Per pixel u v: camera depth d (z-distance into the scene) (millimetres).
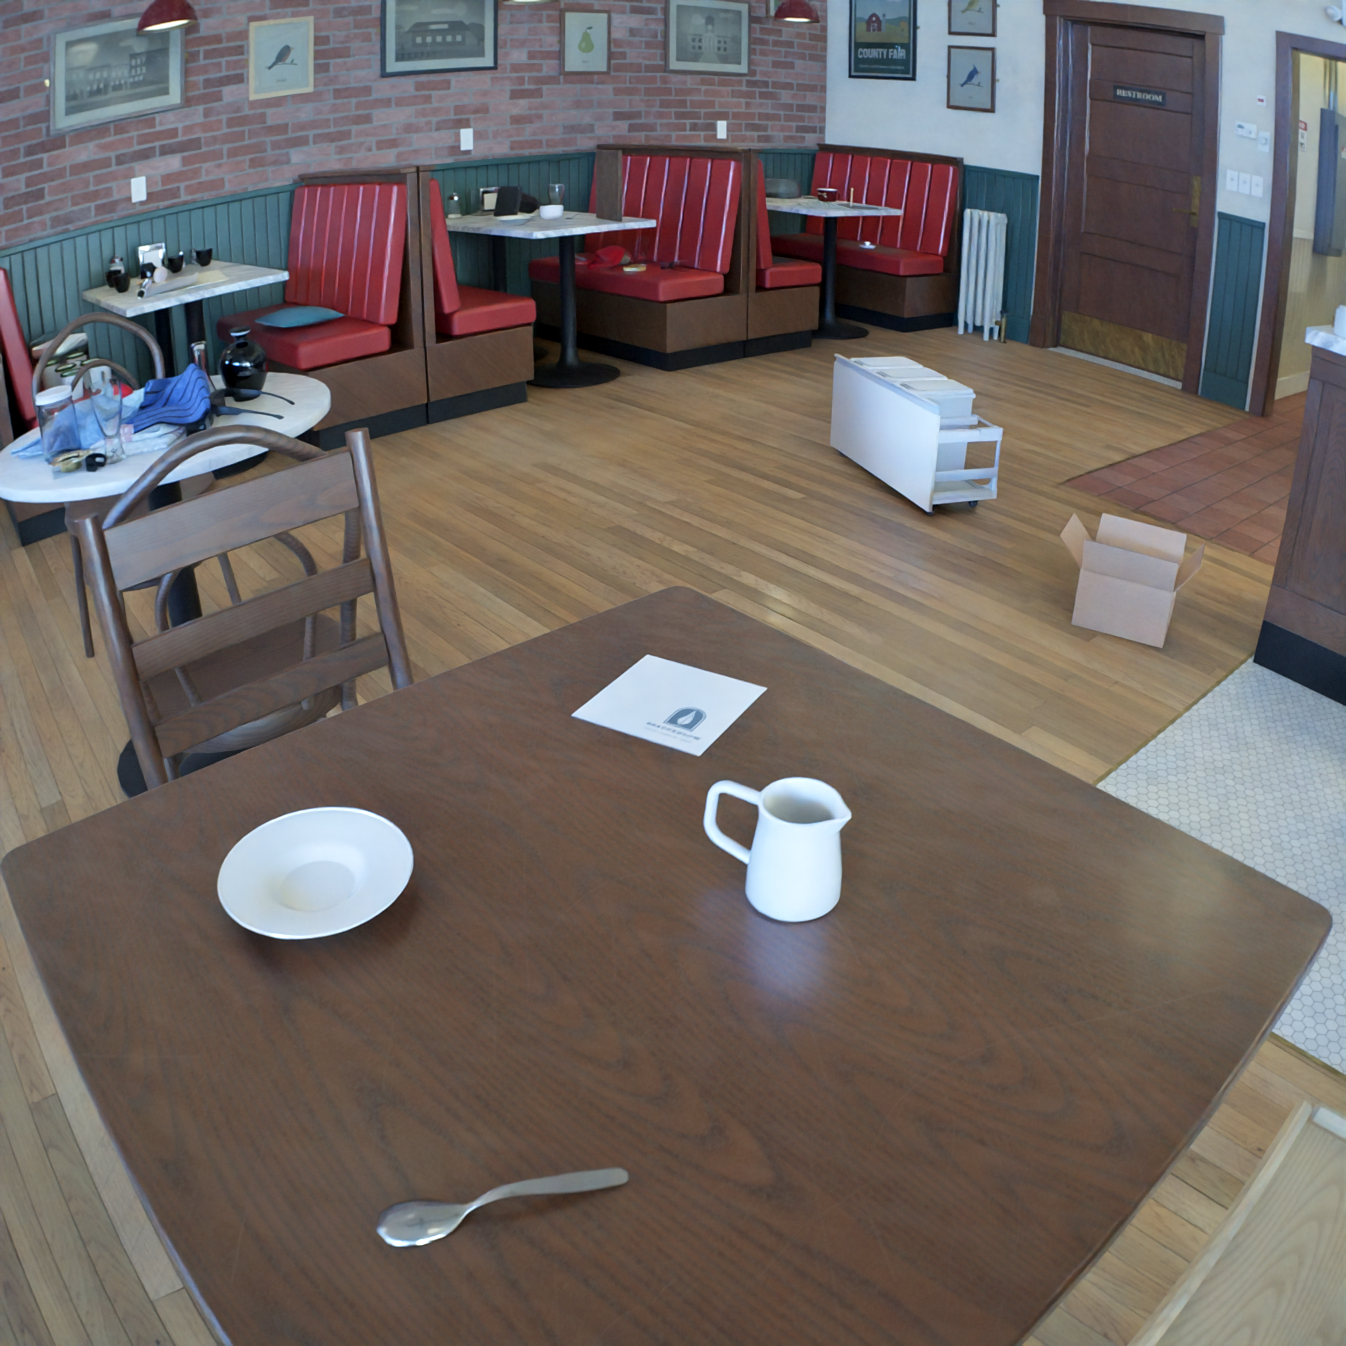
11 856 747
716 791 737
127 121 3784
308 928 678
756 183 4858
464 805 834
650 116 5619
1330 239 5060
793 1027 641
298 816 782
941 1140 561
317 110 4385
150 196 4041
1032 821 819
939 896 745
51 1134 1308
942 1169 543
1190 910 720
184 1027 615
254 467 3920
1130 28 4647
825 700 975
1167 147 4875
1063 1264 480
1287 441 4599
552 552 3148
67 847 764
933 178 5840
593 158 5501
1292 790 2118
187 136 4020
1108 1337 1090
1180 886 744
